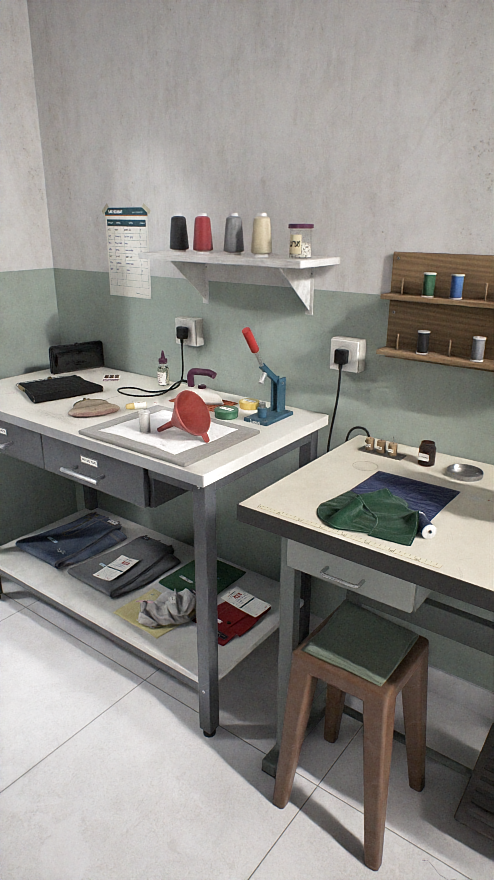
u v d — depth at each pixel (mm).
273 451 1586
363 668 1280
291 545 1275
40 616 2188
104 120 2033
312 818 1458
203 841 1404
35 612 2210
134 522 2525
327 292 1706
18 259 2274
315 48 1542
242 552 2188
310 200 1662
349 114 1535
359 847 1391
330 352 1751
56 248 2356
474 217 1424
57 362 2198
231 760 1612
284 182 1695
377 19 1436
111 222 2139
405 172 1491
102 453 1567
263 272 1816
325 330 1742
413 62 1414
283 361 1858
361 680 1259
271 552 2102
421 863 1357
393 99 1462
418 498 1348
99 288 2269
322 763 1604
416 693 1399
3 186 2170
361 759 1616
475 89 1352
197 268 1912
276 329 1842
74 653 2004
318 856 1371
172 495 1623
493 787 1419
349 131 1547
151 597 1970
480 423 1545
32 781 1551
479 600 1038
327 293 1706
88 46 1988
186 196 1912
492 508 1307
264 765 1560
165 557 2166
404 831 1428
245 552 2179
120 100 1968
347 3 1467
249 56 1657
